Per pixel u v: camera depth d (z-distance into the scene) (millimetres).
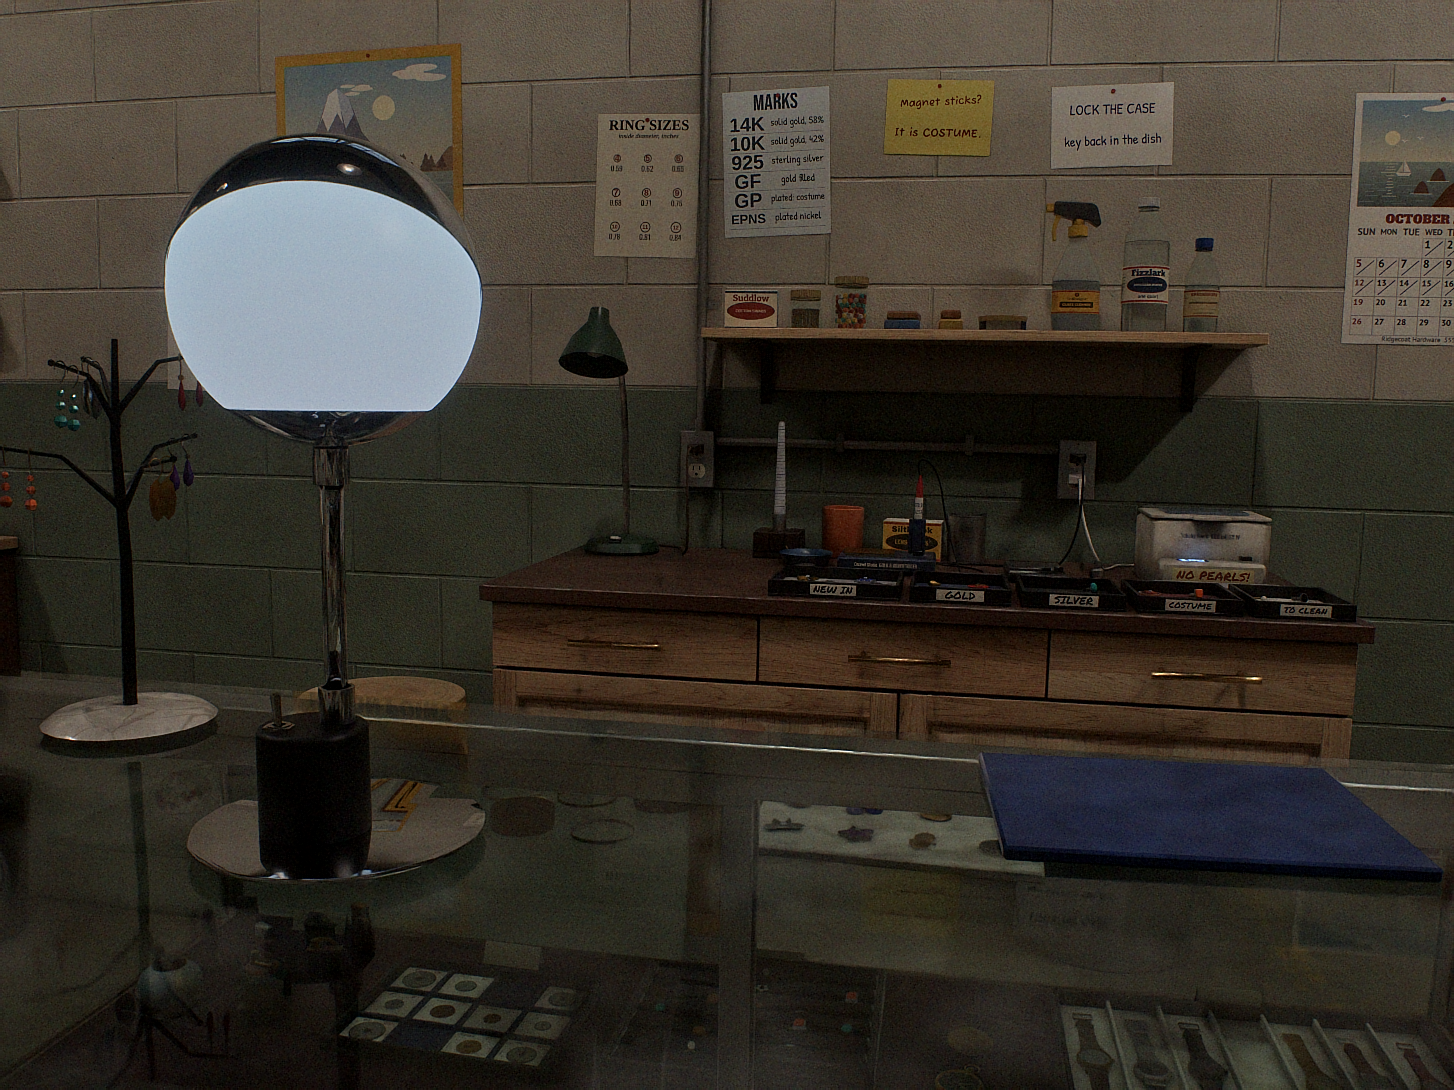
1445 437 2123
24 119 2571
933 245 2250
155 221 2540
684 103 2304
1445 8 2040
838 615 1763
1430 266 2094
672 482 2397
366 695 2262
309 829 581
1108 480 2242
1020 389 2252
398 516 2515
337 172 526
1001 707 1750
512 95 2365
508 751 861
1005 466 2274
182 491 2603
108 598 2669
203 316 521
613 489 2421
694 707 1838
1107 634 1710
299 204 514
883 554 2088
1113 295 2201
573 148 2355
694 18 2282
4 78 2569
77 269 2588
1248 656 1677
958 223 2237
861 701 1787
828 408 2323
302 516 2556
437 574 2514
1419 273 2098
